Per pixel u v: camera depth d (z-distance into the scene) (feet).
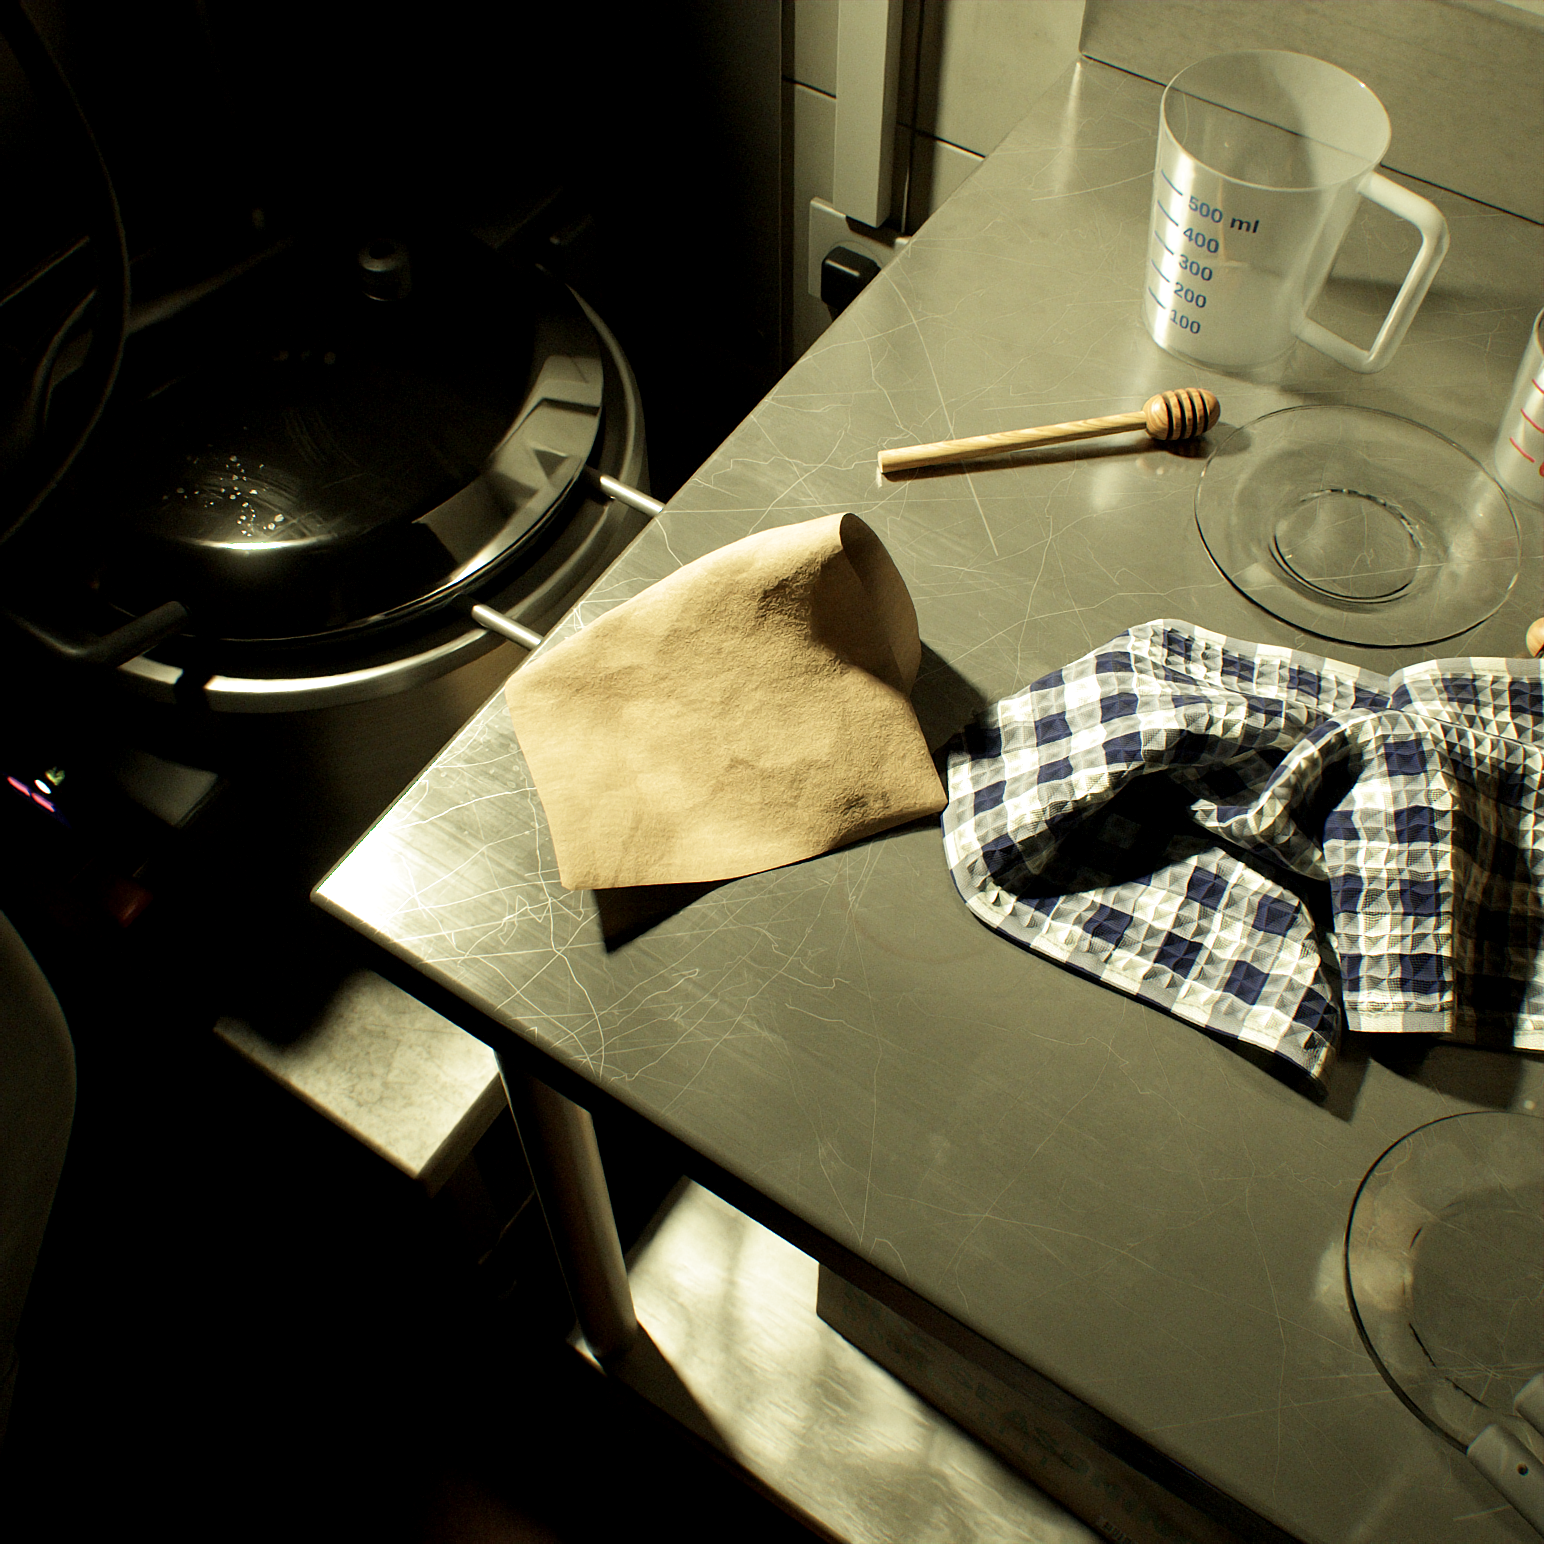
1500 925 2.183
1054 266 2.917
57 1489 4.485
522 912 2.218
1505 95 2.844
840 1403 3.846
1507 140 2.895
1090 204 3.009
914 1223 1.985
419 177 4.786
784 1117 2.058
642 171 4.251
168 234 5.848
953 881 2.220
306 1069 3.604
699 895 2.231
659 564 2.548
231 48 4.903
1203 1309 1.928
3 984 1.082
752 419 2.716
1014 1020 2.129
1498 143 2.907
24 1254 1.134
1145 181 3.043
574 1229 3.212
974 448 2.633
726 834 2.277
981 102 3.555
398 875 2.249
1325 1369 1.891
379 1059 3.616
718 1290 3.990
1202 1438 1.850
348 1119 3.541
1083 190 3.030
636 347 4.803
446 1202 4.030
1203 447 2.678
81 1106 5.089
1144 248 2.942
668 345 4.715
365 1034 3.648
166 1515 4.448
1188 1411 1.866
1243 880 2.182
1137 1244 1.970
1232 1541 3.184
